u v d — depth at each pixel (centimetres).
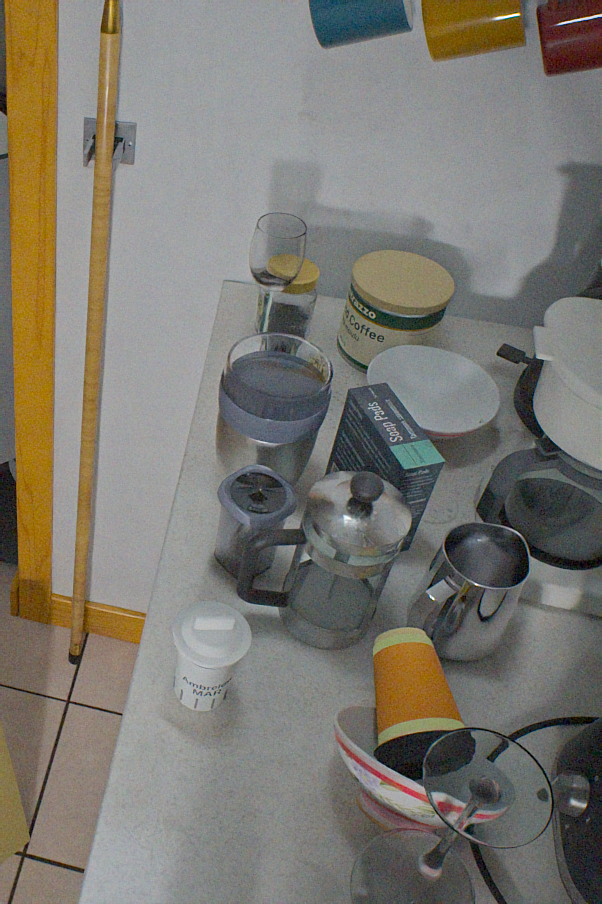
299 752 83.8
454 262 124.4
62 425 165.2
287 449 97.1
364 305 115.5
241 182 126.1
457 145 114.2
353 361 120.8
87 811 172.6
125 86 122.0
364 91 113.4
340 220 125.4
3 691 191.3
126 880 76.2
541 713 85.3
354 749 73.3
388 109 113.9
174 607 95.7
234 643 80.9
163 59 118.2
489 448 110.4
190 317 142.7
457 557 91.6
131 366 152.2
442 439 111.2
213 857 77.3
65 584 194.5
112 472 169.2
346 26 101.4
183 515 104.4
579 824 71.5
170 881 76.0
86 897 75.3
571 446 83.9
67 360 155.2
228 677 83.8
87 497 164.4
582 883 70.0
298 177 123.2
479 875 75.0
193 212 131.1
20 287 146.1
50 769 178.9
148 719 86.7
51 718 186.6
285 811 79.9
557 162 111.7
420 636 81.3
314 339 125.9
